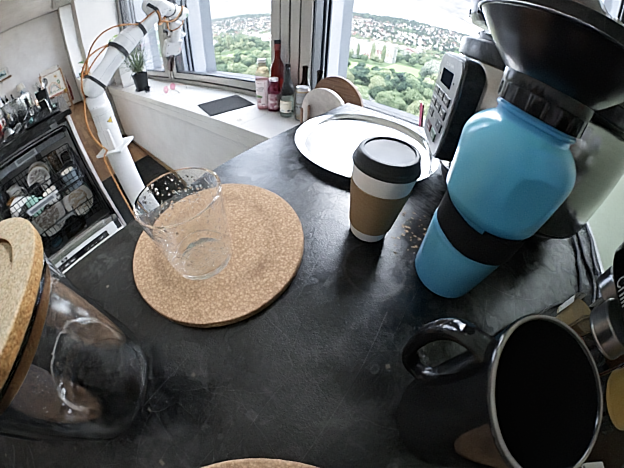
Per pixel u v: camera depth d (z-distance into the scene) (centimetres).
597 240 27.4
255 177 34.5
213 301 19.8
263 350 18.0
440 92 28.3
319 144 41.9
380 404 15.2
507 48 9.2
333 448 12.7
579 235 28.6
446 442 8.1
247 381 16.1
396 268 24.5
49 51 283.8
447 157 28.5
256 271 22.4
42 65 286.5
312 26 82.6
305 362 17.6
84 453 8.5
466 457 6.6
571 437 5.0
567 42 5.5
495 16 8.3
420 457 10.9
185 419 13.1
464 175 14.7
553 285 22.5
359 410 14.9
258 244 24.7
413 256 25.7
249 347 18.1
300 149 38.0
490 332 19.0
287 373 16.8
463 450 6.8
